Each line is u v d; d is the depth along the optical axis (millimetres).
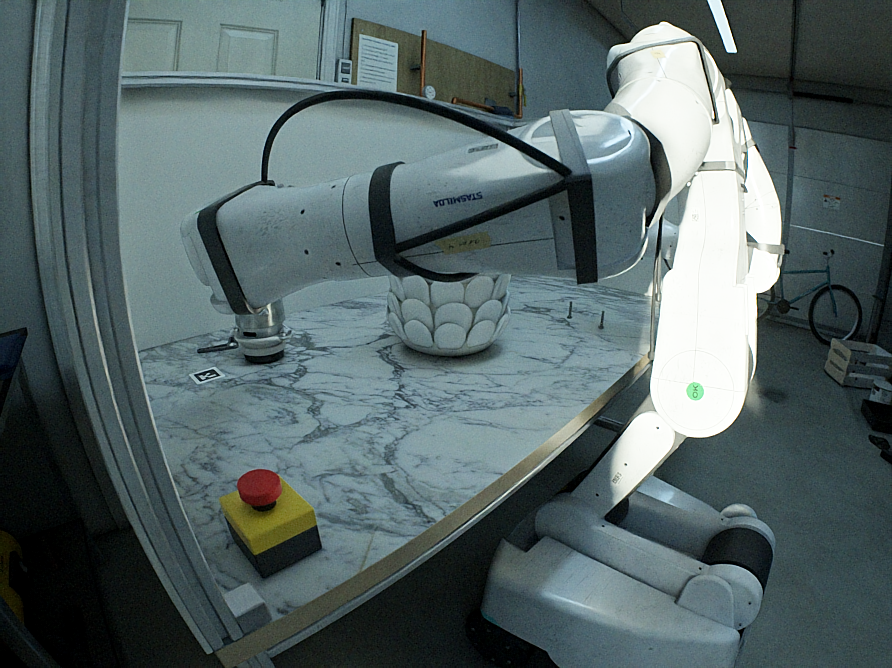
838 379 2268
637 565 679
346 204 282
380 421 602
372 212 274
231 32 1058
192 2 917
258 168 938
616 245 263
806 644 683
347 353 846
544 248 269
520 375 763
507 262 284
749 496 1346
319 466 491
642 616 585
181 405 601
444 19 1688
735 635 501
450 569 1151
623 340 951
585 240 252
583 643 612
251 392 664
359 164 1157
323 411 621
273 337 766
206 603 232
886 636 605
